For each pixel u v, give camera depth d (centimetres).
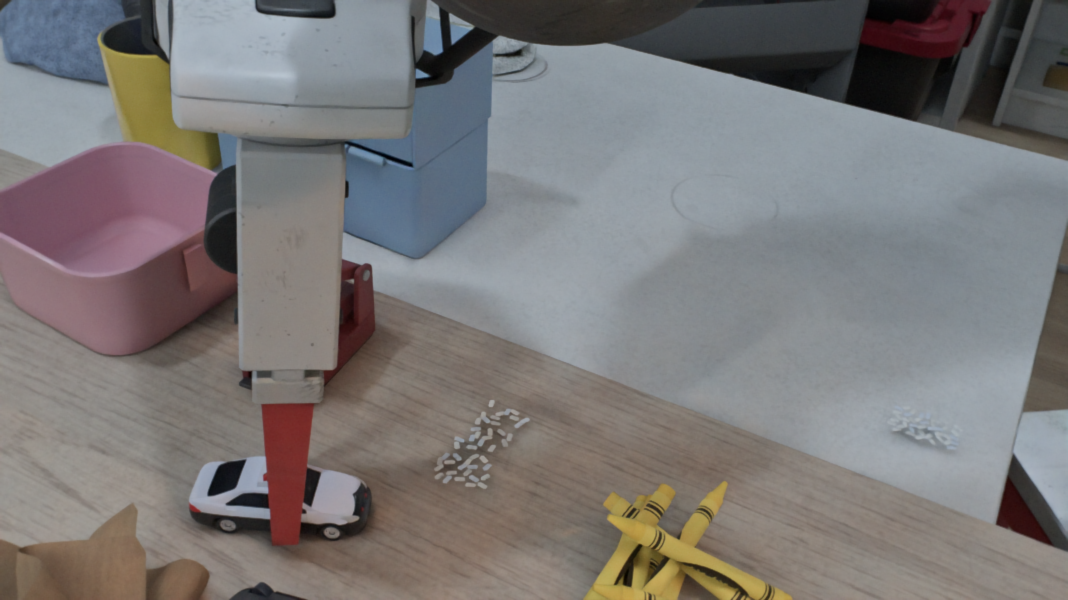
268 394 39.3
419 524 47.3
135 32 72.7
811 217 73.3
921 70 196.9
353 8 29.9
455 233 69.7
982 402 58.7
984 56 252.3
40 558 39.4
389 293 64.1
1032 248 71.5
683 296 65.3
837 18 139.7
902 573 46.4
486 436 51.5
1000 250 71.1
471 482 49.5
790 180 77.2
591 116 83.8
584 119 83.4
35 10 85.1
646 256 68.6
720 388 58.6
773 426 56.4
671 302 64.7
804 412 57.3
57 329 56.6
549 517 48.0
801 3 137.0
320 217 35.6
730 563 46.4
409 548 46.2
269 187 34.6
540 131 81.4
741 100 87.4
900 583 45.9
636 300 64.7
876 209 74.6
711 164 78.6
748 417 56.8
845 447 55.3
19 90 82.8
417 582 44.8
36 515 46.7
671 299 65.0
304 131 28.5
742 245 70.1
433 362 56.2
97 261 61.5
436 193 65.8
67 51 83.0
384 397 53.8
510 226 70.6
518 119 82.9
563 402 54.1
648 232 70.8
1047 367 178.9
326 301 37.4
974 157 81.4
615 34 23.7
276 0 29.2
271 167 34.2
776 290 66.2
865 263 69.1
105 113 80.5
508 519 47.8
